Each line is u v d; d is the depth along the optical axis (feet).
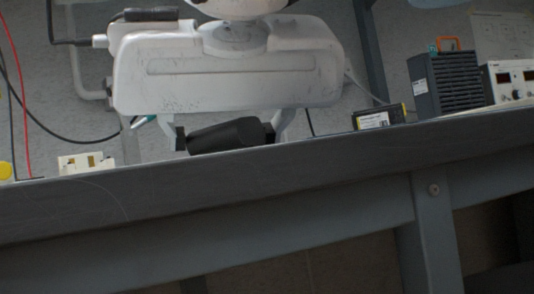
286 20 1.692
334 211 1.511
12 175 2.012
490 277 2.853
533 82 4.387
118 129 3.763
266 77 1.677
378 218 1.569
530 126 1.757
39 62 3.584
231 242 1.375
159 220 1.307
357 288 4.403
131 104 1.624
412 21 5.010
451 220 1.664
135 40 1.524
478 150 1.637
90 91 3.711
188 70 1.617
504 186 1.806
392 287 4.548
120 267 1.252
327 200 1.506
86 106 3.687
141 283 1.268
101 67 3.763
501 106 2.029
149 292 3.707
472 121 1.641
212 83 1.648
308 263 4.241
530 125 1.758
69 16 3.611
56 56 3.638
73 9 3.724
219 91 1.667
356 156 1.444
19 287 1.150
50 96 3.591
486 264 5.037
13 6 3.547
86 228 1.138
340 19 4.664
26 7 3.585
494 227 5.136
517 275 2.750
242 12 1.454
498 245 5.133
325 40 1.622
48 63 3.610
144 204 1.197
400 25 4.940
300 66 1.692
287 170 1.354
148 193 1.204
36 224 1.094
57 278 1.189
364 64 4.708
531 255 4.515
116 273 1.247
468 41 5.295
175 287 3.789
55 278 1.187
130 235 1.272
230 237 1.376
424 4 3.226
